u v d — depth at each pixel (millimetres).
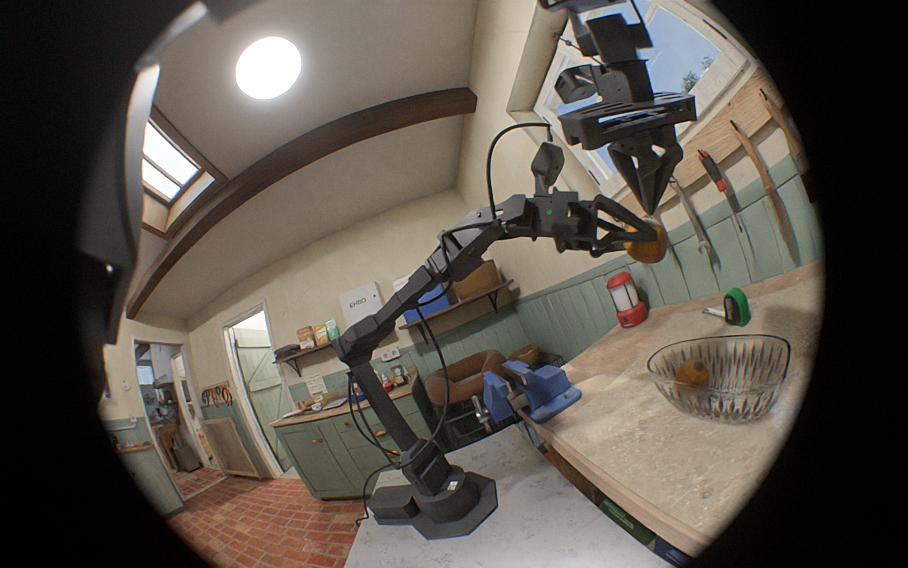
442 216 2094
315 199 1463
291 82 464
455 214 2108
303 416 1132
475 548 150
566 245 279
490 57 722
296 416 1153
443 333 1801
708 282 298
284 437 1036
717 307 231
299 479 1245
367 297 1698
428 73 887
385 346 1755
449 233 271
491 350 1486
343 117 942
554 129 852
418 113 1025
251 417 1449
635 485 96
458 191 2159
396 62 754
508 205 248
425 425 1163
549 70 644
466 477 304
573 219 160
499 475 340
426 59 791
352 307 1670
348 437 1098
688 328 279
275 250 1731
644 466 111
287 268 1882
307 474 960
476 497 276
